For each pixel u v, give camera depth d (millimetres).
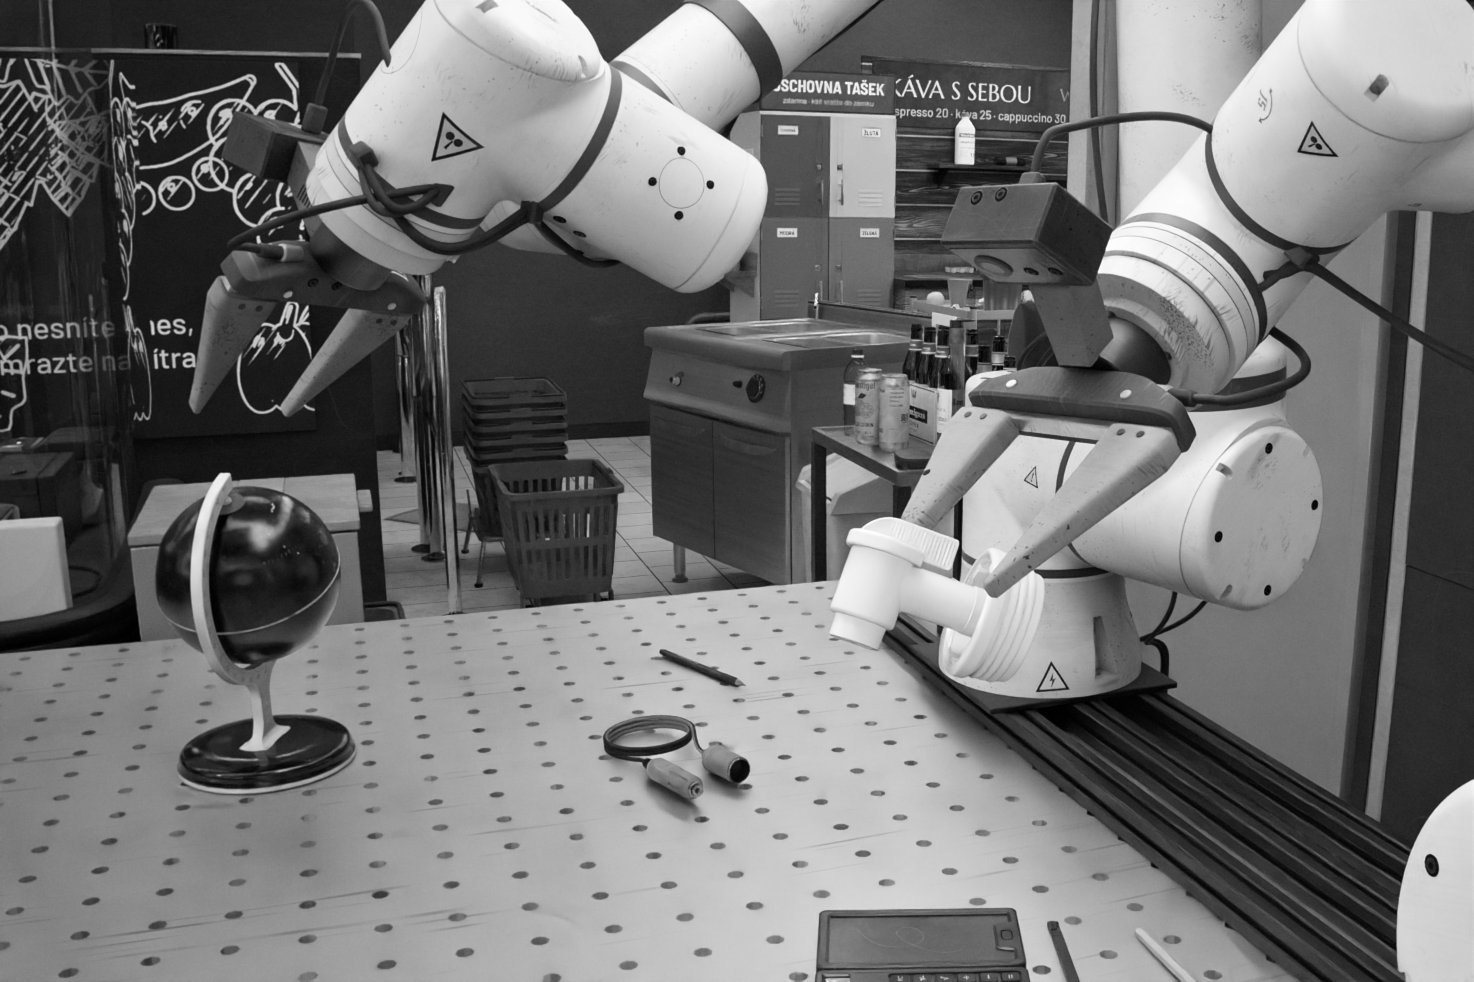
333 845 1057
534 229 922
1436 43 650
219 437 3857
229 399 3818
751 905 1010
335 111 3820
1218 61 1099
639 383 7391
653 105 836
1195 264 729
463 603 4455
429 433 4845
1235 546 1167
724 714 1368
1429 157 664
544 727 1315
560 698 1391
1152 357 733
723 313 7457
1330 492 2285
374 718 1315
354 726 1293
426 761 1224
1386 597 2132
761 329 4681
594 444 7184
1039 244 656
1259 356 1157
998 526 1337
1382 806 2169
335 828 1085
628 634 1597
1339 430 2253
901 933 962
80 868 992
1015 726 1296
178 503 1743
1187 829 1080
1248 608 1197
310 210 743
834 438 3252
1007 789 1220
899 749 1299
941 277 6538
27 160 3474
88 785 1132
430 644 1534
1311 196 697
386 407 6852
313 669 1438
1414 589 2075
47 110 3471
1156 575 1213
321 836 1070
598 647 1549
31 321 3555
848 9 1057
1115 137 2787
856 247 6344
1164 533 1172
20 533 1567
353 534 1694
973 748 1307
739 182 872
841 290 6309
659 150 830
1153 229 743
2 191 3462
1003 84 6990
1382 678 2146
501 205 941
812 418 4137
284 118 3735
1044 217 656
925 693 1446
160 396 3736
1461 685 1997
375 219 787
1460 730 2004
